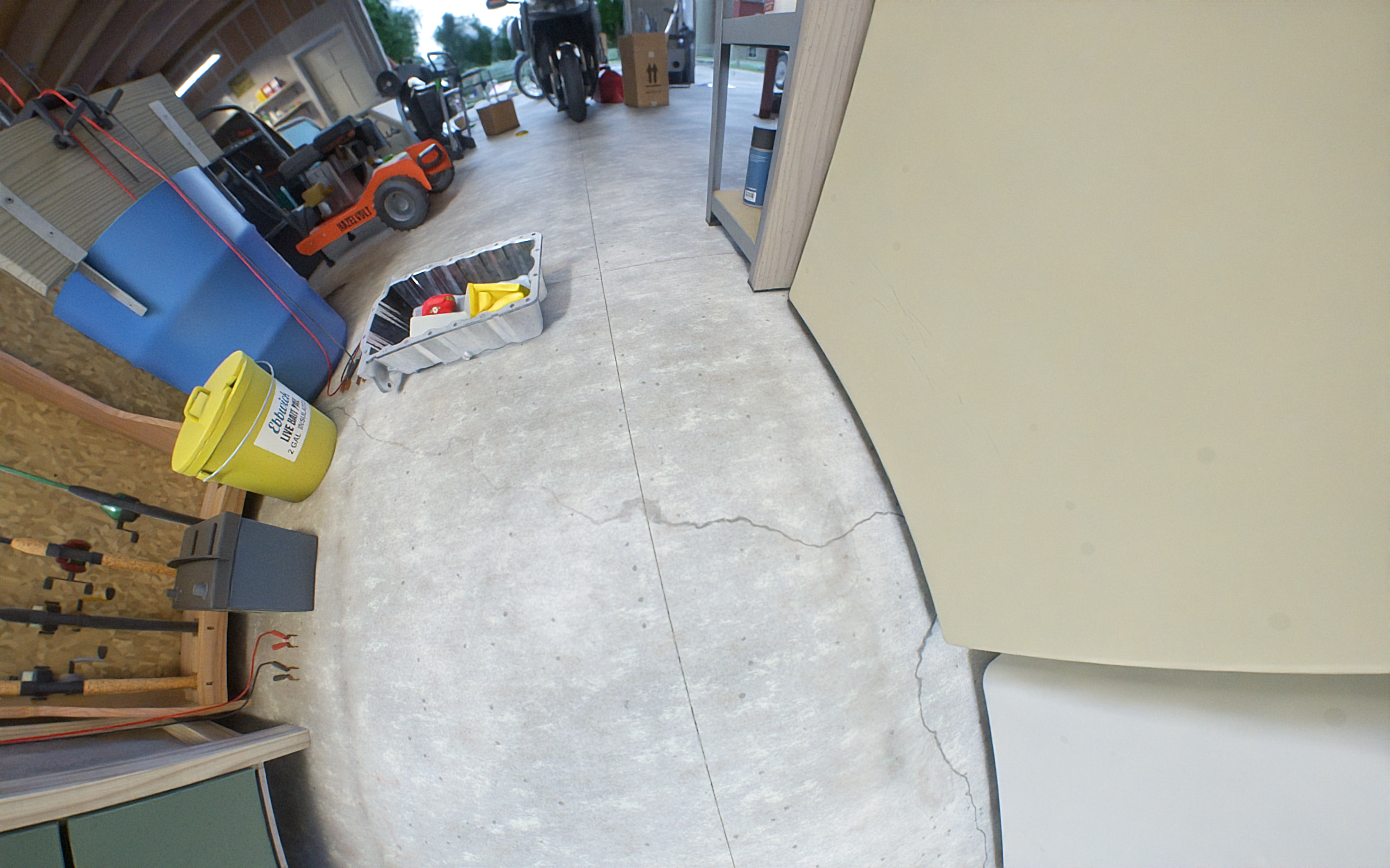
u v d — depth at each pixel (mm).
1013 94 81
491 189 1036
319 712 299
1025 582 199
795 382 537
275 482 379
